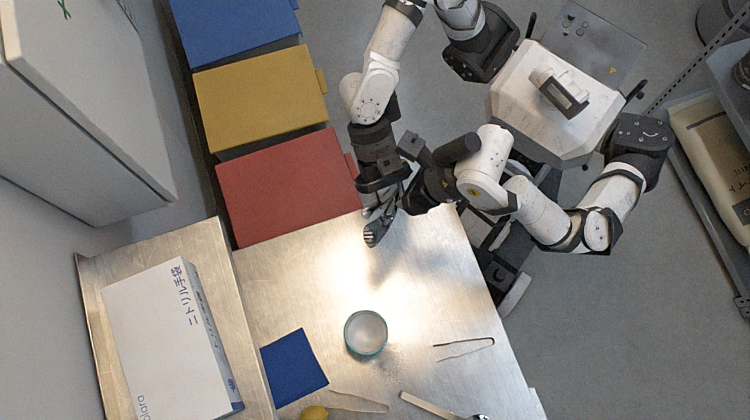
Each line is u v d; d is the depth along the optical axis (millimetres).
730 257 2249
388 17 1001
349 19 2710
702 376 2208
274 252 1482
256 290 1452
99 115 732
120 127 804
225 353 863
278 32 2012
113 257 911
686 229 2391
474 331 1419
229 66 1971
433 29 2692
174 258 839
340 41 2673
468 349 1406
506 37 1251
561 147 1196
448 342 1411
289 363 1386
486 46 1225
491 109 1253
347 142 2516
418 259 1475
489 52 1245
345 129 2535
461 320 1427
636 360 2229
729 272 2272
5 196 737
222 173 1850
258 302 1442
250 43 1999
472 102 2574
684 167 2366
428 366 1394
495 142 923
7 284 678
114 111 800
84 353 811
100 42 838
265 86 1947
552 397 2188
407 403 1368
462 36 1158
